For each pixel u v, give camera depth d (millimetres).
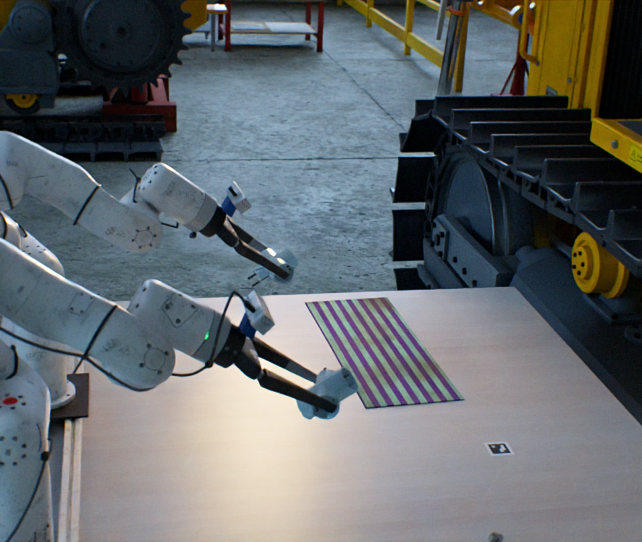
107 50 6474
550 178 2855
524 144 3259
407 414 2201
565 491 1959
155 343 1395
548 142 3272
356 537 1804
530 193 3298
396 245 4430
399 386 2308
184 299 1478
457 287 3814
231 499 1893
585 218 2622
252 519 1840
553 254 3426
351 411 2204
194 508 1863
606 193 2673
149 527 1807
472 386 2327
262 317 1477
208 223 1966
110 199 1851
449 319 2653
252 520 1837
